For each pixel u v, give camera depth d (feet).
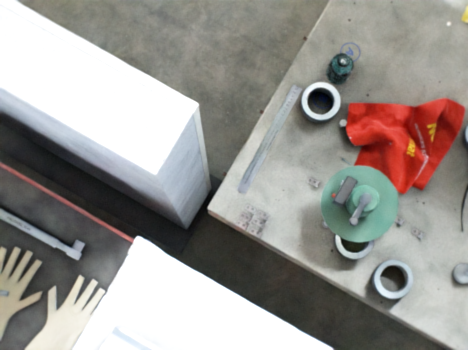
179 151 7.364
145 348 5.591
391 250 9.722
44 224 8.964
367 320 11.996
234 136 12.227
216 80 12.299
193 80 12.299
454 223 9.748
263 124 9.851
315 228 9.745
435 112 9.601
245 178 9.793
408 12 9.966
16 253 8.906
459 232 9.739
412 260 9.712
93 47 6.986
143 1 12.403
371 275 9.698
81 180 11.976
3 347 8.852
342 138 9.836
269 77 12.302
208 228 12.112
